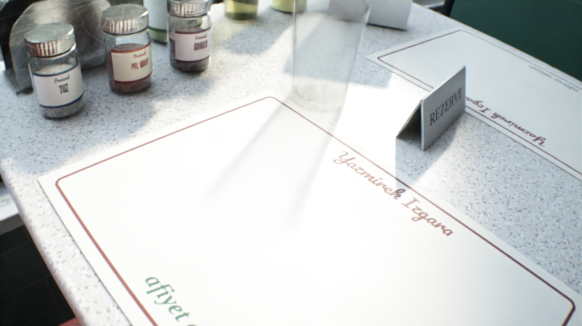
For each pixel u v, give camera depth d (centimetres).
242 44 57.2
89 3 45.3
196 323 26.5
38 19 42.2
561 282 30.7
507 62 61.8
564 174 41.7
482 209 36.7
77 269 28.6
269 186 36.7
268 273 30.0
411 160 41.2
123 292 27.6
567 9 70.2
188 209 33.9
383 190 37.4
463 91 47.6
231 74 50.7
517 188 39.3
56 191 33.9
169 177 36.4
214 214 33.7
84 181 35.1
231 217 33.7
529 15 75.7
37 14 41.8
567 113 51.9
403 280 30.3
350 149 41.5
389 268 31.0
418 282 30.2
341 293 29.1
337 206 35.5
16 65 42.9
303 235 32.9
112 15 41.5
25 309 78.3
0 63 49.7
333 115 45.9
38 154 37.3
